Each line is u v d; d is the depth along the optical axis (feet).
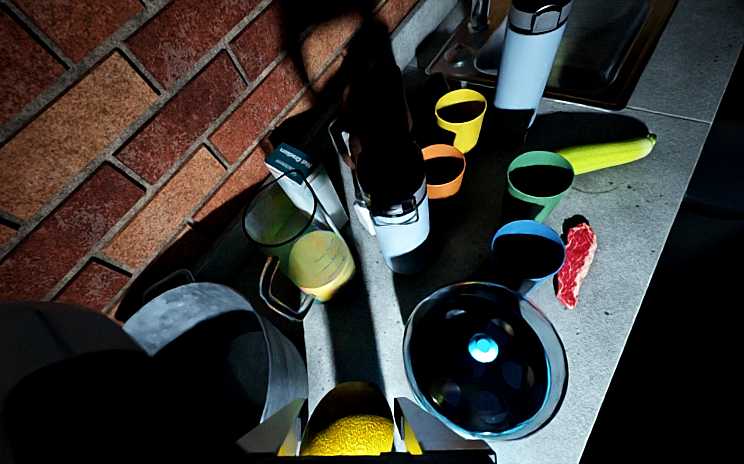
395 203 1.081
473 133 1.741
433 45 2.629
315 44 1.866
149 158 1.402
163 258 1.667
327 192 1.721
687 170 1.632
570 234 1.605
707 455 3.228
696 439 3.301
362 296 1.774
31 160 1.098
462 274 1.686
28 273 1.229
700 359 3.585
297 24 1.711
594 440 3.501
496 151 1.988
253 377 1.699
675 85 1.876
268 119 1.825
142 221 1.499
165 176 1.513
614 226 1.598
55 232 1.242
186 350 1.653
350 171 2.226
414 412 0.606
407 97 2.422
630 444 3.412
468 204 1.868
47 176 1.150
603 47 2.623
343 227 2.022
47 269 1.274
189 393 1.690
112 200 1.354
